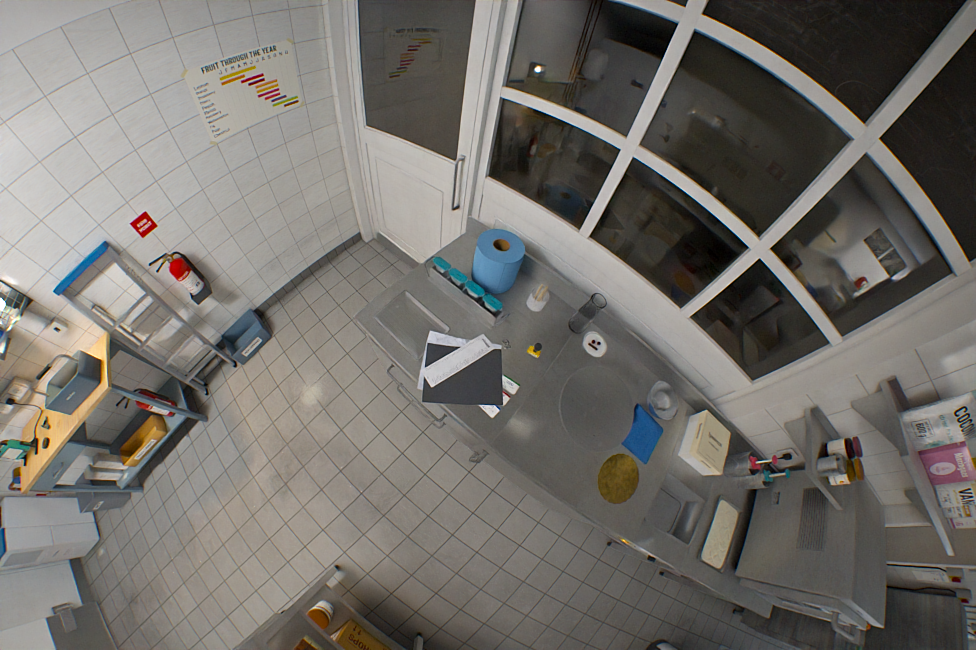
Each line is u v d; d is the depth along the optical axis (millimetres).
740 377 788
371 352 1822
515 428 837
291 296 1954
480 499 1402
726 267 666
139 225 650
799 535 344
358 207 1998
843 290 666
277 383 1567
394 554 1132
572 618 944
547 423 857
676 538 620
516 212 1178
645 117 553
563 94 3229
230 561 806
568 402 783
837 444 328
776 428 618
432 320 1010
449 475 1464
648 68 2669
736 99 348
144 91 356
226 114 759
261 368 1594
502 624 924
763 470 623
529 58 2146
